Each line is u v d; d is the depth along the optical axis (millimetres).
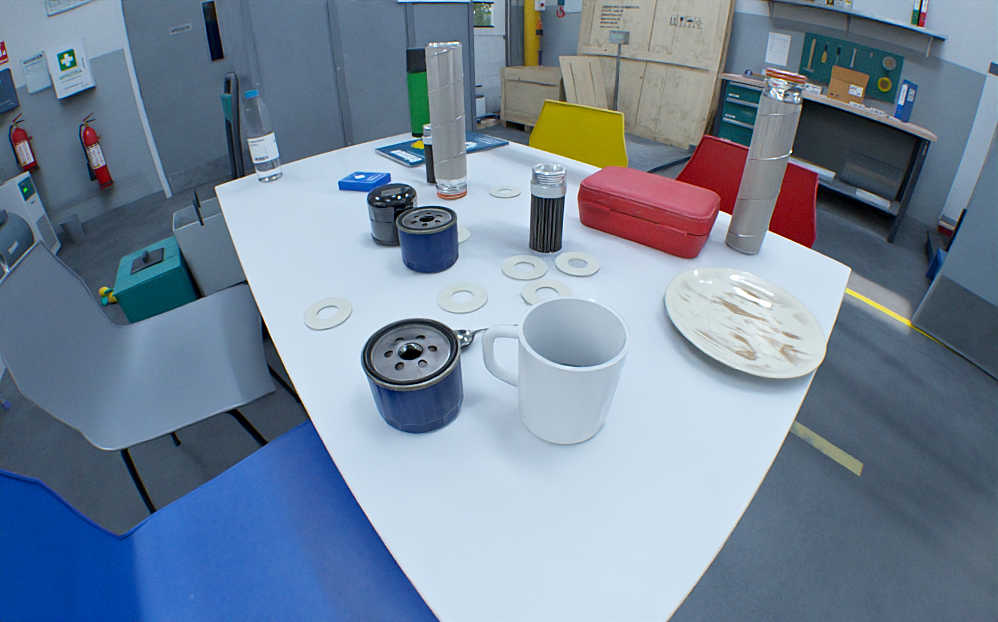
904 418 1028
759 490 930
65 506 321
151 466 982
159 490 919
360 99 1325
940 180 2099
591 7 4005
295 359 387
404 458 297
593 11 4012
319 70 1179
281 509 512
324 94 1232
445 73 583
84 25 1943
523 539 242
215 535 463
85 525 338
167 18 2427
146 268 1184
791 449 1022
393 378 288
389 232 561
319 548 474
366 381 364
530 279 496
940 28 1606
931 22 1644
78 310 673
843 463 944
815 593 660
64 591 241
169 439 1077
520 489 274
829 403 1145
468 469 289
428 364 299
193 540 447
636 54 3808
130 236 2486
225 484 523
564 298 312
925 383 1138
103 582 308
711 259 537
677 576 211
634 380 358
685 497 258
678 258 539
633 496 264
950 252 1186
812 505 858
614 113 1173
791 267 519
